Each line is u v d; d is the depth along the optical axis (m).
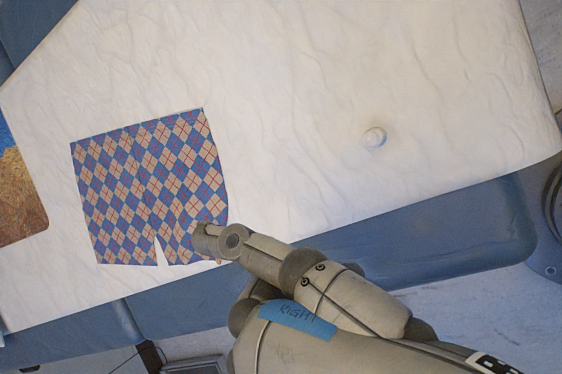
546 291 1.124
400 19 0.390
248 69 0.482
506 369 0.099
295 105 0.470
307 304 0.130
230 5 0.467
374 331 0.114
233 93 0.501
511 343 1.212
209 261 0.608
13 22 0.641
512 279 1.155
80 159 0.666
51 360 0.948
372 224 0.472
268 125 0.493
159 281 0.674
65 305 0.831
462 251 0.435
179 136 0.558
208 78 0.511
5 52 0.700
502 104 0.373
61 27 0.597
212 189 0.560
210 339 1.818
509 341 1.213
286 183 0.507
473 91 0.378
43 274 0.833
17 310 0.933
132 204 0.643
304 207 0.506
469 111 0.385
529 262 1.079
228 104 0.510
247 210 0.547
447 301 1.263
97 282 0.755
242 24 0.468
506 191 0.401
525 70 0.371
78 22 0.579
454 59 0.377
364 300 0.120
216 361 1.765
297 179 0.498
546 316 1.144
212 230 0.172
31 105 0.684
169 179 0.591
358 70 0.425
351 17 0.412
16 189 0.777
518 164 0.382
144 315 0.722
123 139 0.608
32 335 0.939
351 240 0.491
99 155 0.643
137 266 0.688
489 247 0.421
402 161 0.434
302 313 0.127
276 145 0.497
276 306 0.134
